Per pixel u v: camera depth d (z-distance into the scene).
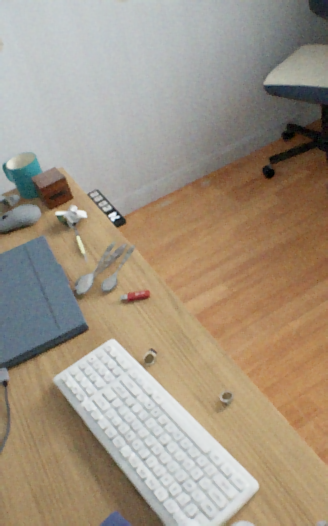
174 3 2.035
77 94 2.034
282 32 2.366
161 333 0.891
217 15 2.156
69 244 1.136
